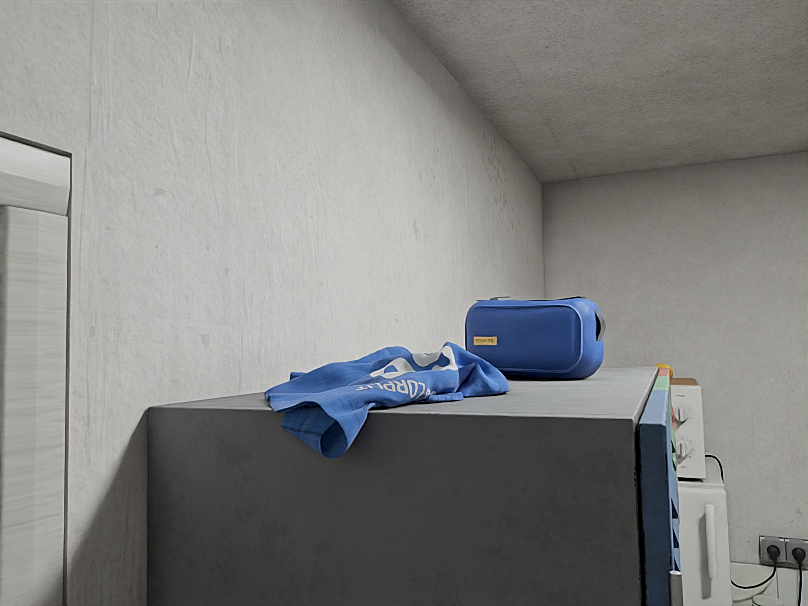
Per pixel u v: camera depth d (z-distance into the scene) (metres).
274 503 0.521
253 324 0.739
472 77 1.507
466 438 0.458
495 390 0.611
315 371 0.633
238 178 0.726
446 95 1.448
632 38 1.330
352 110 1.002
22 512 0.471
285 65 0.828
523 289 2.119
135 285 0.578
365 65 1.054
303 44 0.873
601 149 2.093
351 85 1.003
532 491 0.437
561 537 0.428
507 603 0.440
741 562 2.175
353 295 0.977
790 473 2.135
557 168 2.310
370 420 0.490
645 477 0.410
